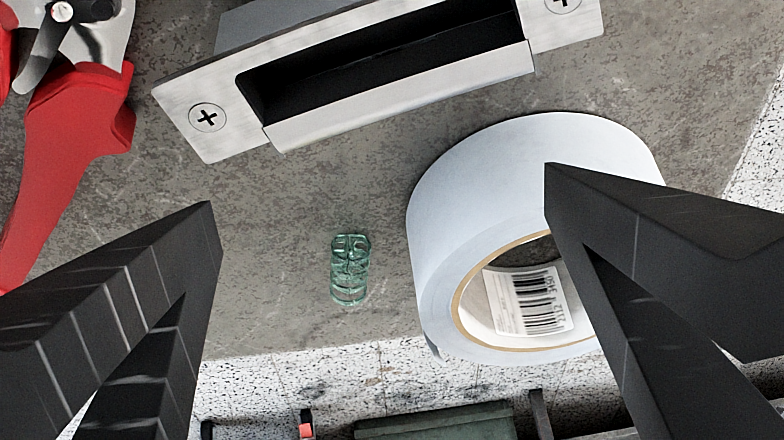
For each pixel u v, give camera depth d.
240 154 0.230
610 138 0.251
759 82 0.261
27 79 0.165
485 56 0.188
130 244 0.083
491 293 0.308
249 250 0.271
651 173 0.256
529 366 2.235
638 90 0.252
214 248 0.105
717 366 0.093
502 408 2.365
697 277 0.072
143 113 0.204
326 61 0.198
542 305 0.314
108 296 0.070
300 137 0.195
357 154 0.245
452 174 0.246
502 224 0.226
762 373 2.787
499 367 2.192
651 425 0.090
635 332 0.095
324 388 2.045
